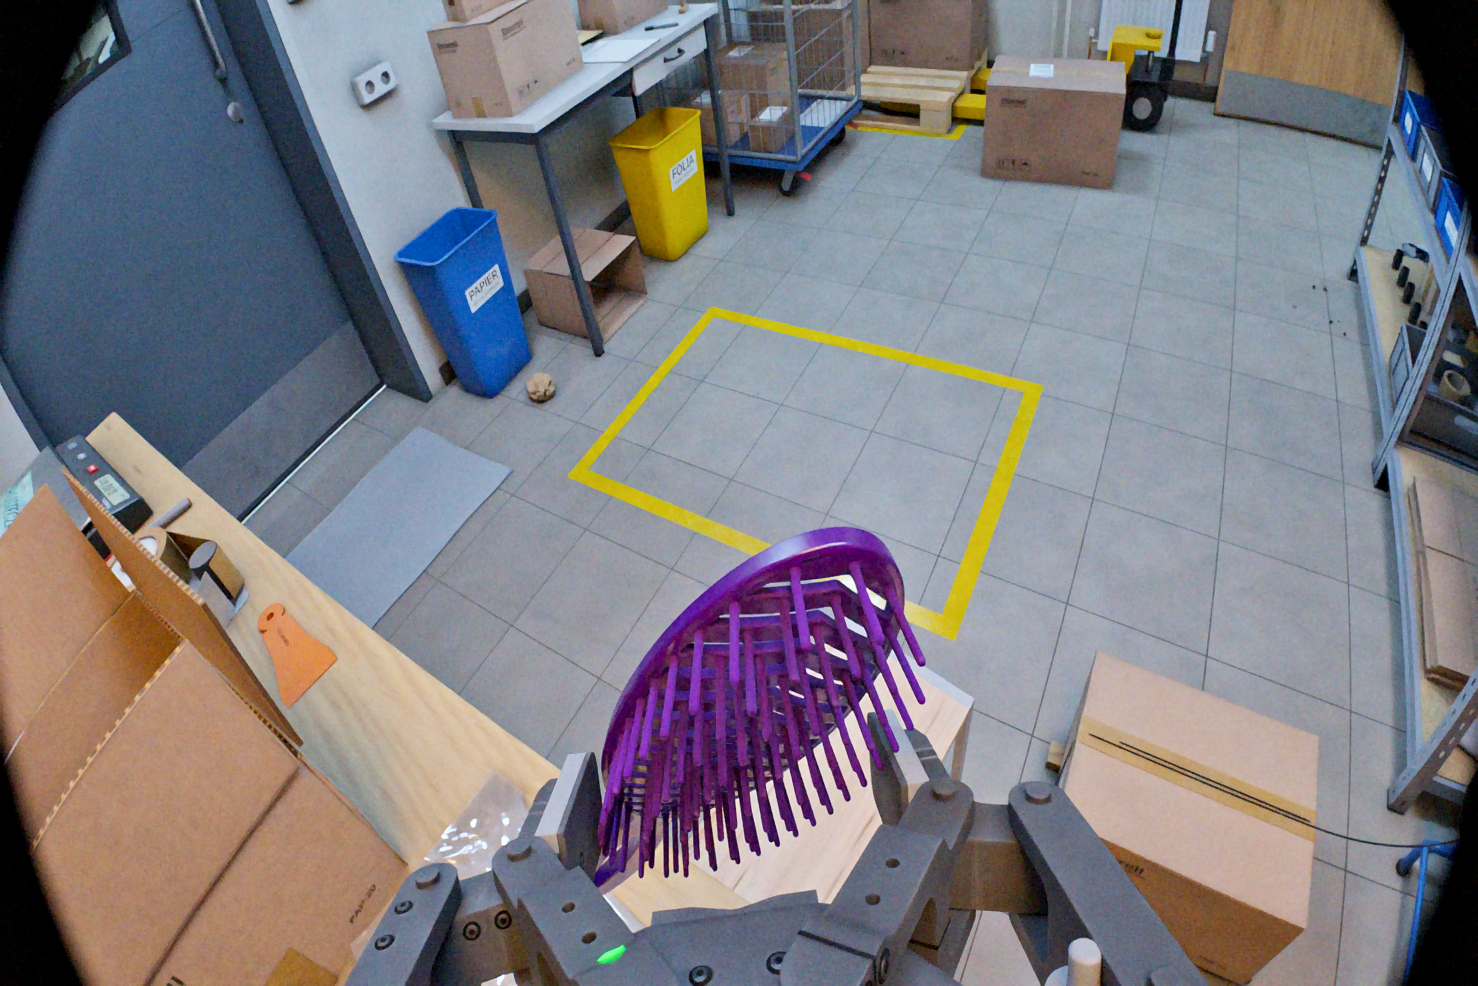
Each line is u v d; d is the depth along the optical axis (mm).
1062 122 2750
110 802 295
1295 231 2449
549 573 1940
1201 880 951
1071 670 1506
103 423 1057
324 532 2207
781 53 3241
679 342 2571
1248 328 2130
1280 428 1840
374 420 2584
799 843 991
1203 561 1618
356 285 2356
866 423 2124
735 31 3722
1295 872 924
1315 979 1035
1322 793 1229
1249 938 959
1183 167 2868
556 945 105
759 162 3096
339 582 2046
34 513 453
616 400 2405
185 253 1963
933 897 115
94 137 1631
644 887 470
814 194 3169
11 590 438
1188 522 1697
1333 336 2045
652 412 2330
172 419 2042
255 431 2300
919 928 119
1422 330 1650
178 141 1857
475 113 2184
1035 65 2876
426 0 2177
